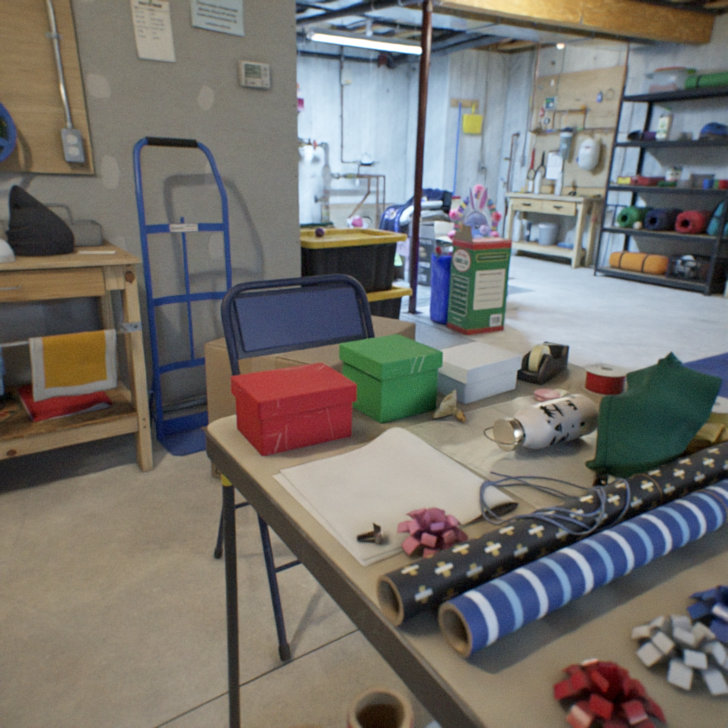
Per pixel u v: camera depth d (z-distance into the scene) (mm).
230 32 2658
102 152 2518
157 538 2003
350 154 7810
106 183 2552
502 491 895
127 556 1917
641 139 6240
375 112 7853
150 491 2271
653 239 6620
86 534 2023
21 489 2281
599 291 5929
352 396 1026
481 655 606
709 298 5699
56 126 2400
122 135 2541
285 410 968
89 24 2397
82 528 2054
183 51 2586
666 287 6161
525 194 7473
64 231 2142
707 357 3987
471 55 7519
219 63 2671
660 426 932
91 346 2120
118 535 2018
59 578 1824
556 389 1297
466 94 7625
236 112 2757
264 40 2748
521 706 555
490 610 602
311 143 7215
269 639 1604
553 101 7305
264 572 1849
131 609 1704
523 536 716
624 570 703
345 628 1643
